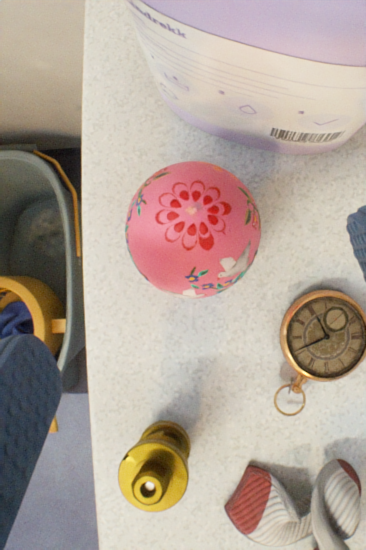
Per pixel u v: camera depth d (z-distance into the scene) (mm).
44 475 926
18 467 93
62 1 445
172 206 149
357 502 185
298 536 200
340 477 194
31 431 103
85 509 917
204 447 211
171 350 218
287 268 226
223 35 124
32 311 712
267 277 225
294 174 234
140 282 222
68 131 870
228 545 203
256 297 223
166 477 166
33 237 1003
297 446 212
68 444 939
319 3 99
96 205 228
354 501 184
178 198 150
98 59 240
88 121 234
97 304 220
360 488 197
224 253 157
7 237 980
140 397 213
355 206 232
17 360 109
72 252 756
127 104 237
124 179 230
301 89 146
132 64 240
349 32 108
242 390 216
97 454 208
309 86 143
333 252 228
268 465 210
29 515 910
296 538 199
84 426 947
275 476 210
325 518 182
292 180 233
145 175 231
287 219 230
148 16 133
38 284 787
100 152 232
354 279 226
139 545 202
